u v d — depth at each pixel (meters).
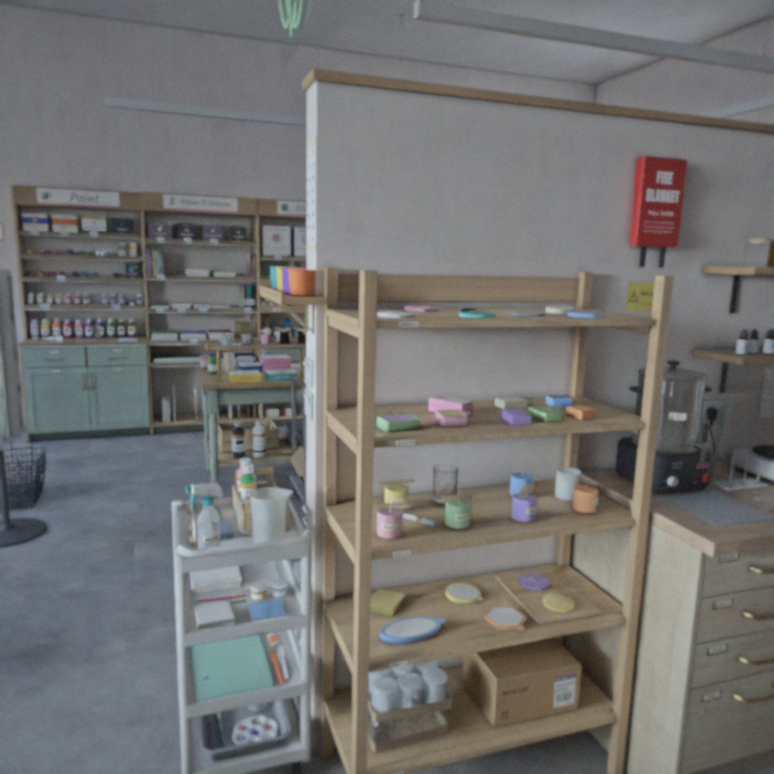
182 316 6.156
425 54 6.264
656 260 2.273
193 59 5.796
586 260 2.179
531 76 6.879
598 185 2.142
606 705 2.127
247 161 6.101
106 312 5.933
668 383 2.080
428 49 6.113
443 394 2.095
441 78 6.565
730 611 1.878
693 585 1.828
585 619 1.998
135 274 5.827
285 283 1.854
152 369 6.155
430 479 2.137
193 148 5.928
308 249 1.956
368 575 1.673
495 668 2.040
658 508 1.994
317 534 2.040
